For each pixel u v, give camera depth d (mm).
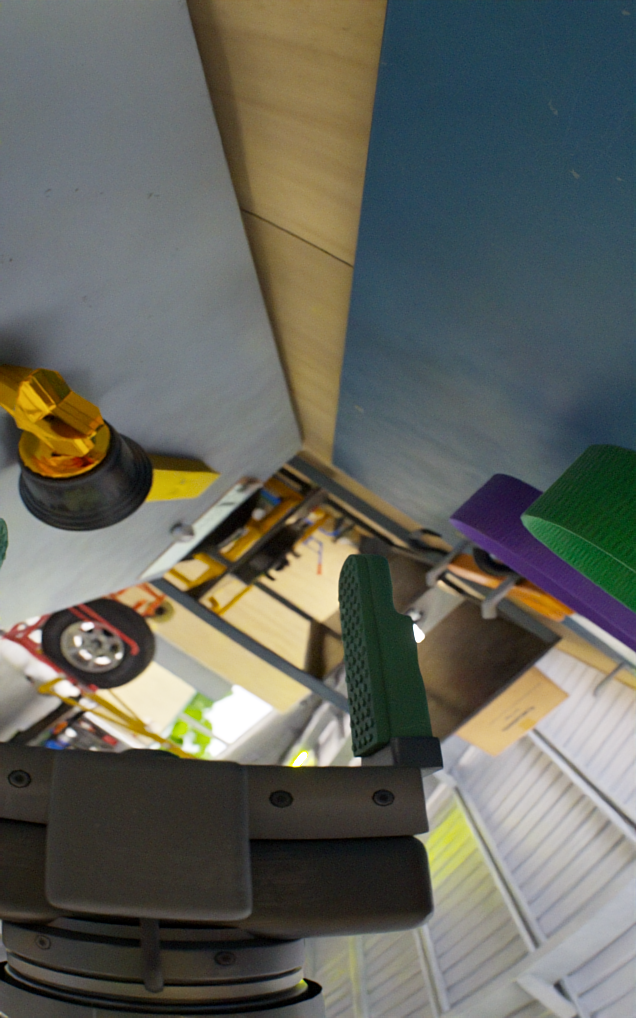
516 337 271
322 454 1484
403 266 269
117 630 3870
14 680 5773
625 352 219
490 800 3818
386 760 137
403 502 1229
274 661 1671
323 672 1760
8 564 513
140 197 227
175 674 6389
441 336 328
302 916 88
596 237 161
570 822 2819
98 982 63
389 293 312
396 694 148
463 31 93
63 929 74
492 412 397
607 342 221
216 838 81
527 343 270
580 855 2535
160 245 280
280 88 178
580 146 122
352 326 406
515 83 108
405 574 2153
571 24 74
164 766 89
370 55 134
